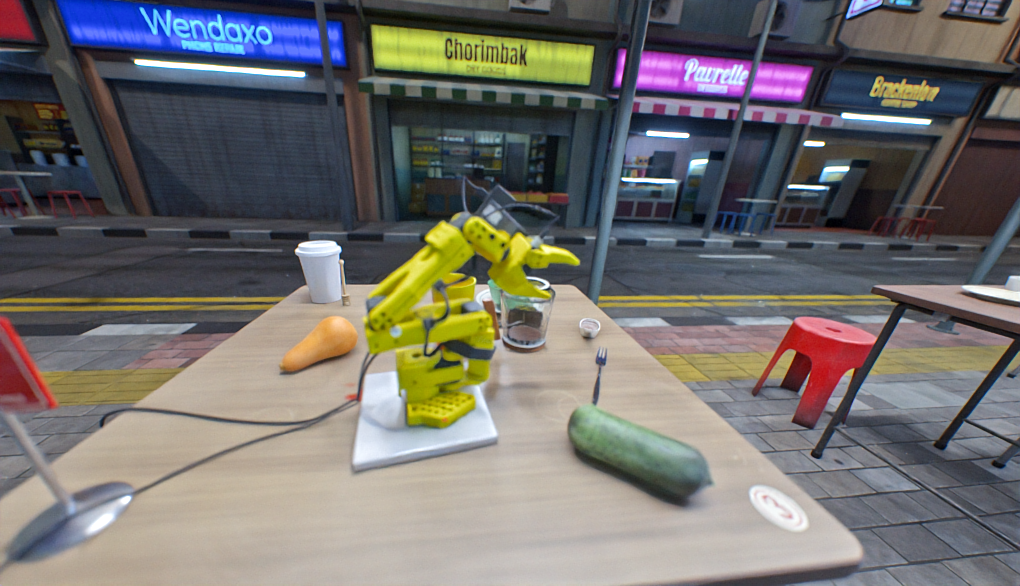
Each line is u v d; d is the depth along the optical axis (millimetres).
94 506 270
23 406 228
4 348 212
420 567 248
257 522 275
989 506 1133
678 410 435
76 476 309
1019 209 2251
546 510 295
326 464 332
